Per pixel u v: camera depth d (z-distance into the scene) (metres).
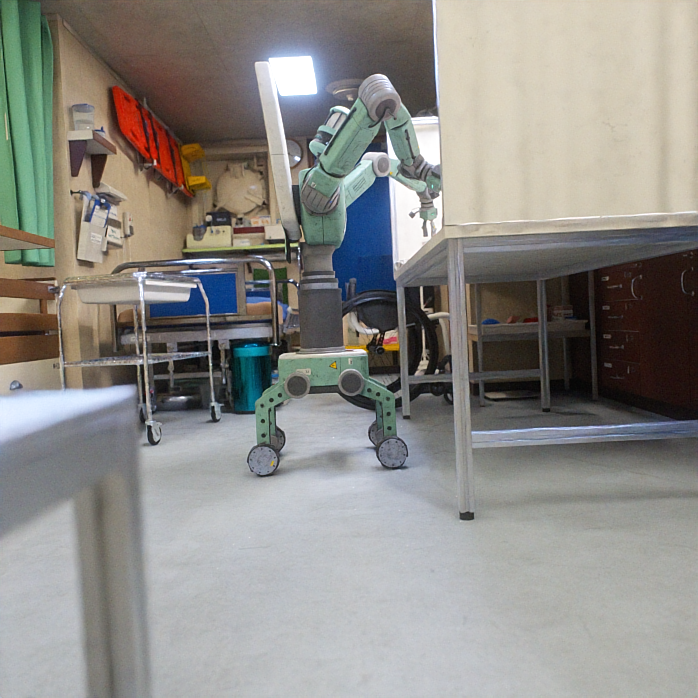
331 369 2.406
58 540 1.722
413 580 1.343
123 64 4.314
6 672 1.058
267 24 3.843
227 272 3.872
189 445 3.013
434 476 2.200
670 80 1.645
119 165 4.446
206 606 1.269
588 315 3.948
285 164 2.277
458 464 1.708
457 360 1.696
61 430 0.400
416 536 1.610
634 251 2.279
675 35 1.638
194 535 1.705
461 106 1.645
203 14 3.680
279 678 0.998
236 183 6.302
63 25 3.649
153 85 4.712
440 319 4.269
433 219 3.180
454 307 1.690
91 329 3.831
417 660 1.030
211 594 1.324
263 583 1.367
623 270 3.407
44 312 3.422
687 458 2.272
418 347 4.346
